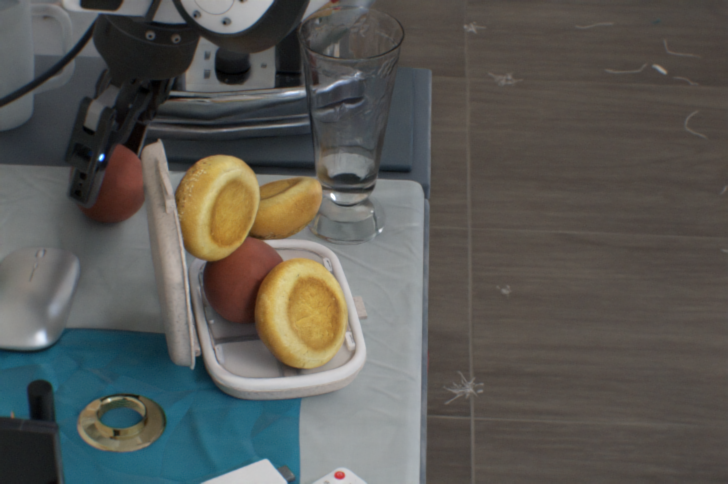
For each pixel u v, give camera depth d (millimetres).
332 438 1341
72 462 1313
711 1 3634
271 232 1477
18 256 1458
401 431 1349
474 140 3239
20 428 1102
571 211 3087
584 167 3186
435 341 2823
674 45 3502
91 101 1414
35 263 1446
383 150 1631
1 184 1568
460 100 3335
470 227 3047
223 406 1363
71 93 1701
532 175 3163
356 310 1429
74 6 1364
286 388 1355
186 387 1378
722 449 2656
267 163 1616
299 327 1346
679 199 3122
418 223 1547
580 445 2655
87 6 1367
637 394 2742
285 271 1342
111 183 1489
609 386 2754
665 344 2832
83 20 2013
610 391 2746
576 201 3109
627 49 3486
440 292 2914
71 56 1624
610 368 2786
